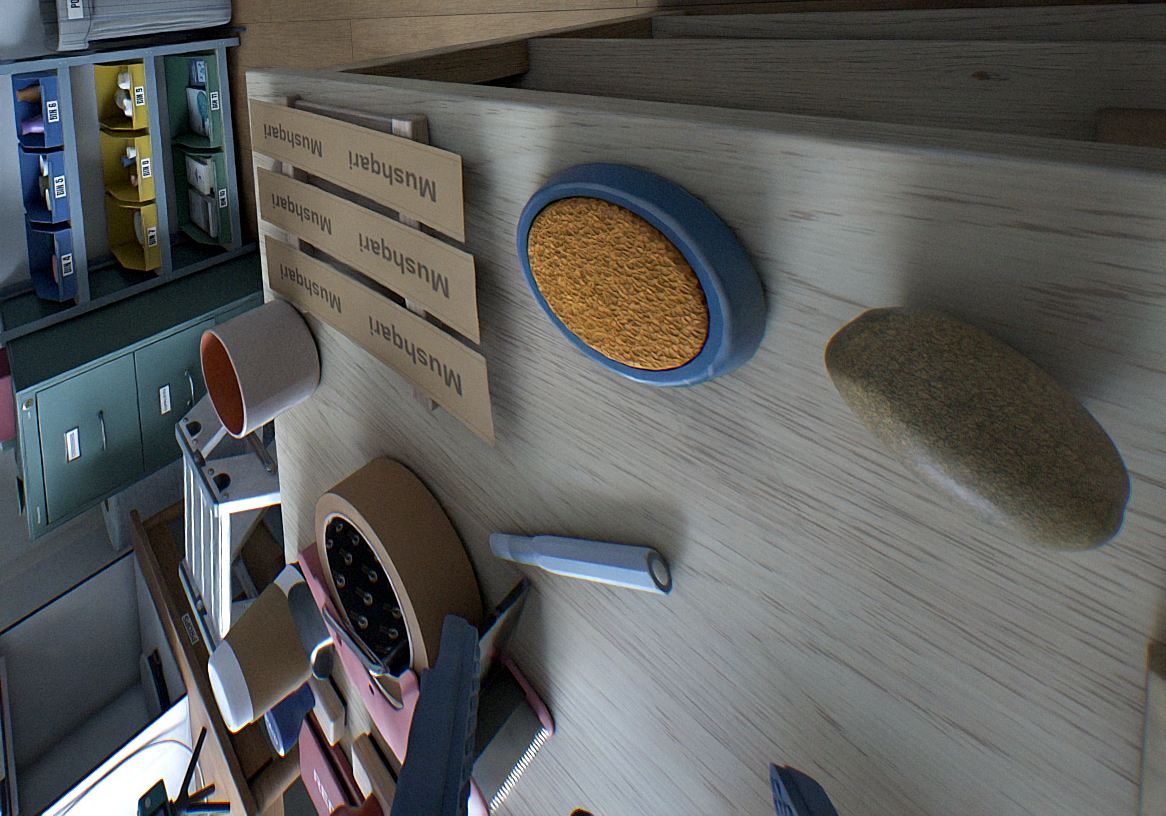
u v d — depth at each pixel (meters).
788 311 0.185
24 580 2.057
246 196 2.392
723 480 0.206
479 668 0.181
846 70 0.432
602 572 0.237
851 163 0.169
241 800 1.061
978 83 0.377
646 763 0.240
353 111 0.367
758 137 0.188
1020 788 0.151
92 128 2.335
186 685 1.318
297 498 0.492
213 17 2.220
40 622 1.532
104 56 1.999
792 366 0.185
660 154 0.215
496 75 0.633
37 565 2.110
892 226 0.163
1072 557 0.140
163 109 2.511
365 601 0.348
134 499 1.988
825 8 0.774
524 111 0.264
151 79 2.098
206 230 2.343
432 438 0.337
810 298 0.180
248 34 2.250
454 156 0.279
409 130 0.311
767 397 0.192
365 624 0.338
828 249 0.175
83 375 1.676
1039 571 0.145
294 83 0.438
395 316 0.334
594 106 0.243
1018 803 0.152
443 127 0.309
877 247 0.166
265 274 0.508
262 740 1.166
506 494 0.293
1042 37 0.548
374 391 0.383
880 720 0.174
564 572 0.254
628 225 0.203
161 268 2.123
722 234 0.192
